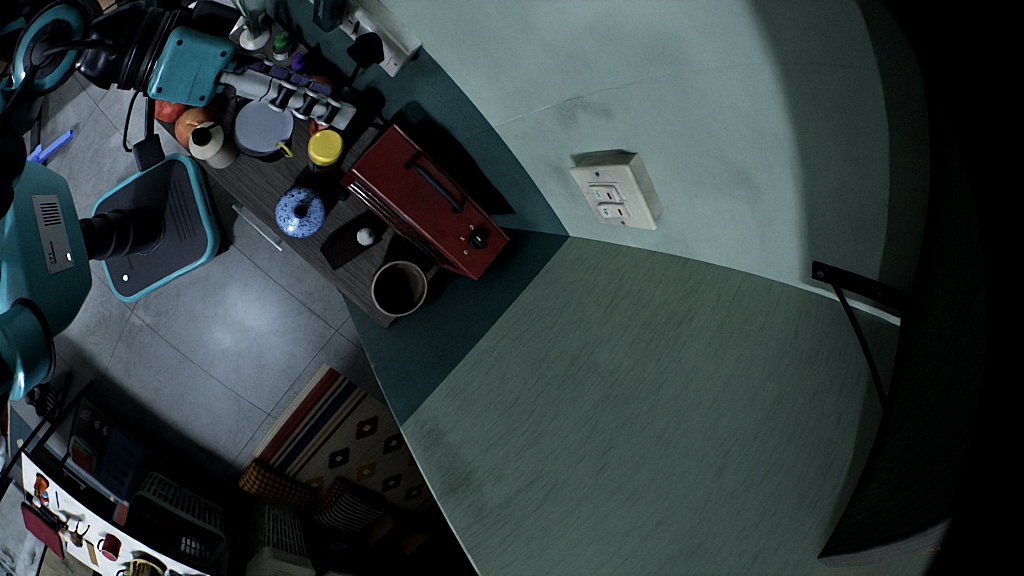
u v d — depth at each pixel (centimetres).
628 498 22.8
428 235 49.7
